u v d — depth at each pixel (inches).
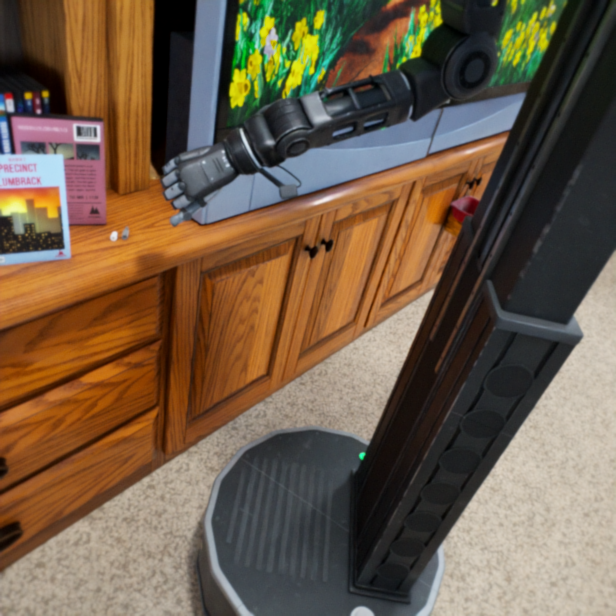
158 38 49.79
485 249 28.28
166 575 47.80
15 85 34.78
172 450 54.44
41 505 43.17
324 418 66.29
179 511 52.78
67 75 35.00
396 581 39.40
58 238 32.68
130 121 38.61
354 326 74.20
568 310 24.56
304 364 68.15
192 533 51.31
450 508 33.67
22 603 43.72
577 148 20.97
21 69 42.40
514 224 25.33
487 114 70.26
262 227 43.18
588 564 57.83
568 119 22.25
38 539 46.71
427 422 31.53
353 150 50.21
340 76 43.25
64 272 32.73
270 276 50.72
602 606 54.31
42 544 47.56
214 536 41.44
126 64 36.04
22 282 31.22
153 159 47.20
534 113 25.15
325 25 38.82
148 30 35.92
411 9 45.59
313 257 52.53
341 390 70.76
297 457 48.91
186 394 50.70
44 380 36.15
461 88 29.17
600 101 19.98
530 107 26.61
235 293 47.82
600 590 55.68
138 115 38.83
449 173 70.35
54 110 41.82
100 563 47.42
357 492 46.36
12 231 31.04
